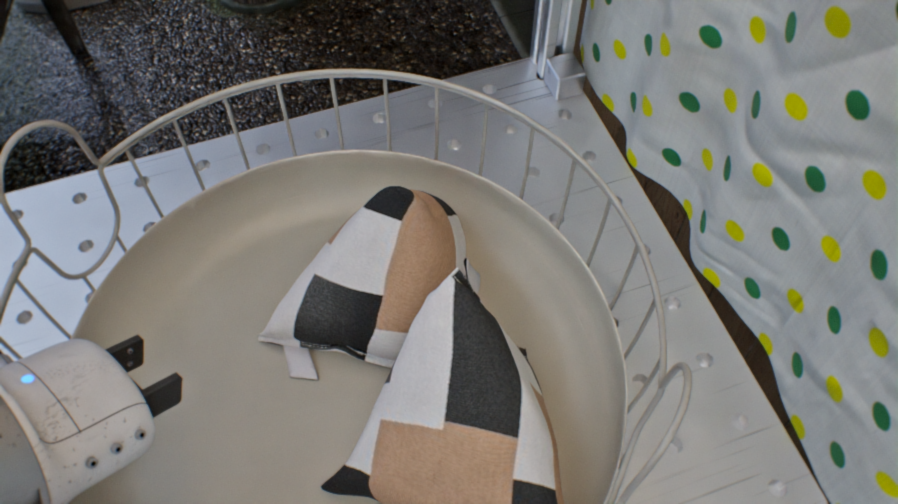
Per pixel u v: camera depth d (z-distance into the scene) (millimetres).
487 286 652
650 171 708
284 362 618
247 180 663
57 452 354
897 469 484
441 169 666
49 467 348
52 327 639
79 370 382
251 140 739
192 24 1850
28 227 690
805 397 569
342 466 539
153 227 629
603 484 541
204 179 716
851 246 494
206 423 592
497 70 784
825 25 445
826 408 546
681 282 657
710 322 638
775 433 589
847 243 497
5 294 503
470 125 747
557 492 499
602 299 595
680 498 565
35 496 348
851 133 459
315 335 586
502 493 486
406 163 672
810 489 567
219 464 576
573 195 704
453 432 486
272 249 672
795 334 577
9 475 336
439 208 557
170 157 730
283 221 683
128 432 379
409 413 495
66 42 1766
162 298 643
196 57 1794
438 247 547
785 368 595
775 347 609
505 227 664
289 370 609
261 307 643
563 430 587
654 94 647
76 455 361
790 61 481
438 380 483
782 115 504
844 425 528
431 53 1794
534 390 524
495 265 662
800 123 494
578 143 735
